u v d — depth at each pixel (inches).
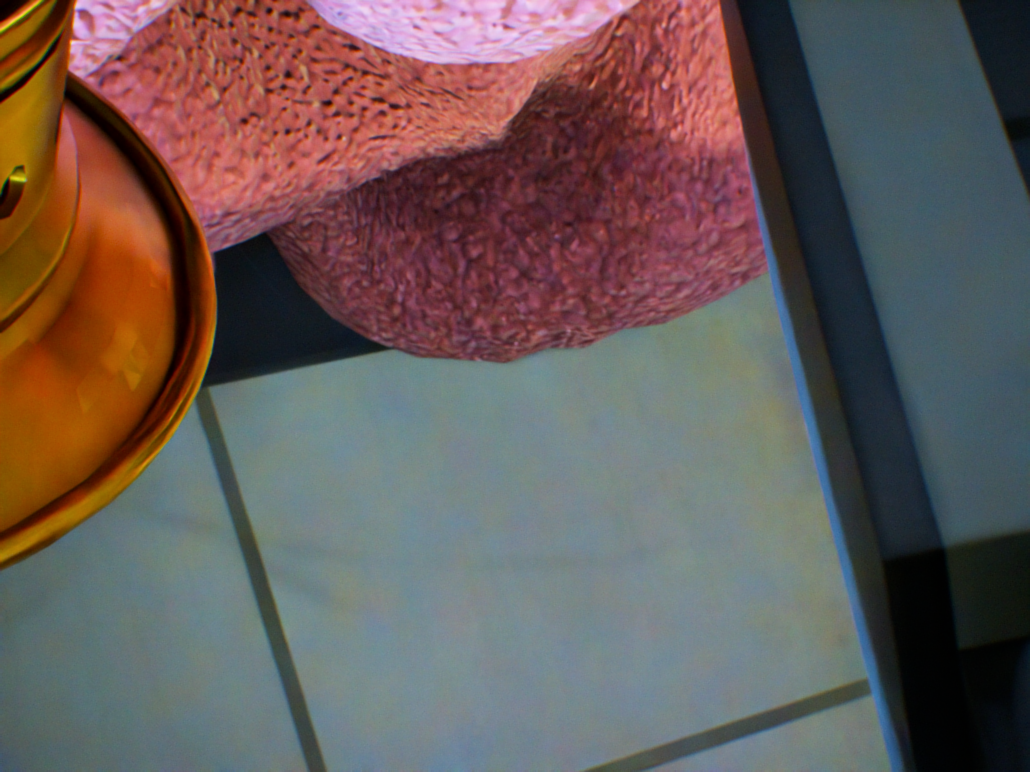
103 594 18.28
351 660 19.10
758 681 20.87
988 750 2.72
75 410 6.18
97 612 18.22
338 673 19.02
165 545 18.62
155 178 7.10
